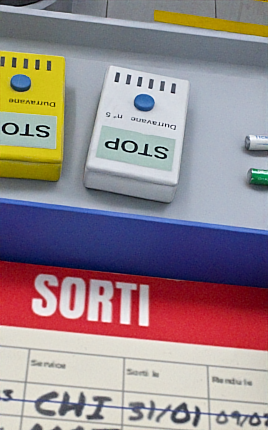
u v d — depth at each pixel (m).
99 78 0.638
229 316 0.511
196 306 0.512
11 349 0.476
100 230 0.491
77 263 0.516
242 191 0.587
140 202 0.567
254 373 0.489
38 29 0.639
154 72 0.651
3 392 0.459
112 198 0.566
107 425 0.456
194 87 0.647
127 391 0.470
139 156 0.560
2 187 0.558
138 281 0.518
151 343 0.492
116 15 2.341
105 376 0.474
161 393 0.472
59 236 0.497
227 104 0.641
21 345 0.478
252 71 0.665
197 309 0.511
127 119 0.580
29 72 0.596
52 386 0.465
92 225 0.488
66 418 0.455
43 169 0.554
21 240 0.501
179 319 0.505
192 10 2.405
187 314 0.508
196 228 0.487
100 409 0.461
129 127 0.576
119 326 0.496
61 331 0.488
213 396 0.476
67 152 0.586
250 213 0.576
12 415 0.451
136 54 0.654
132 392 0.470
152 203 0.568
